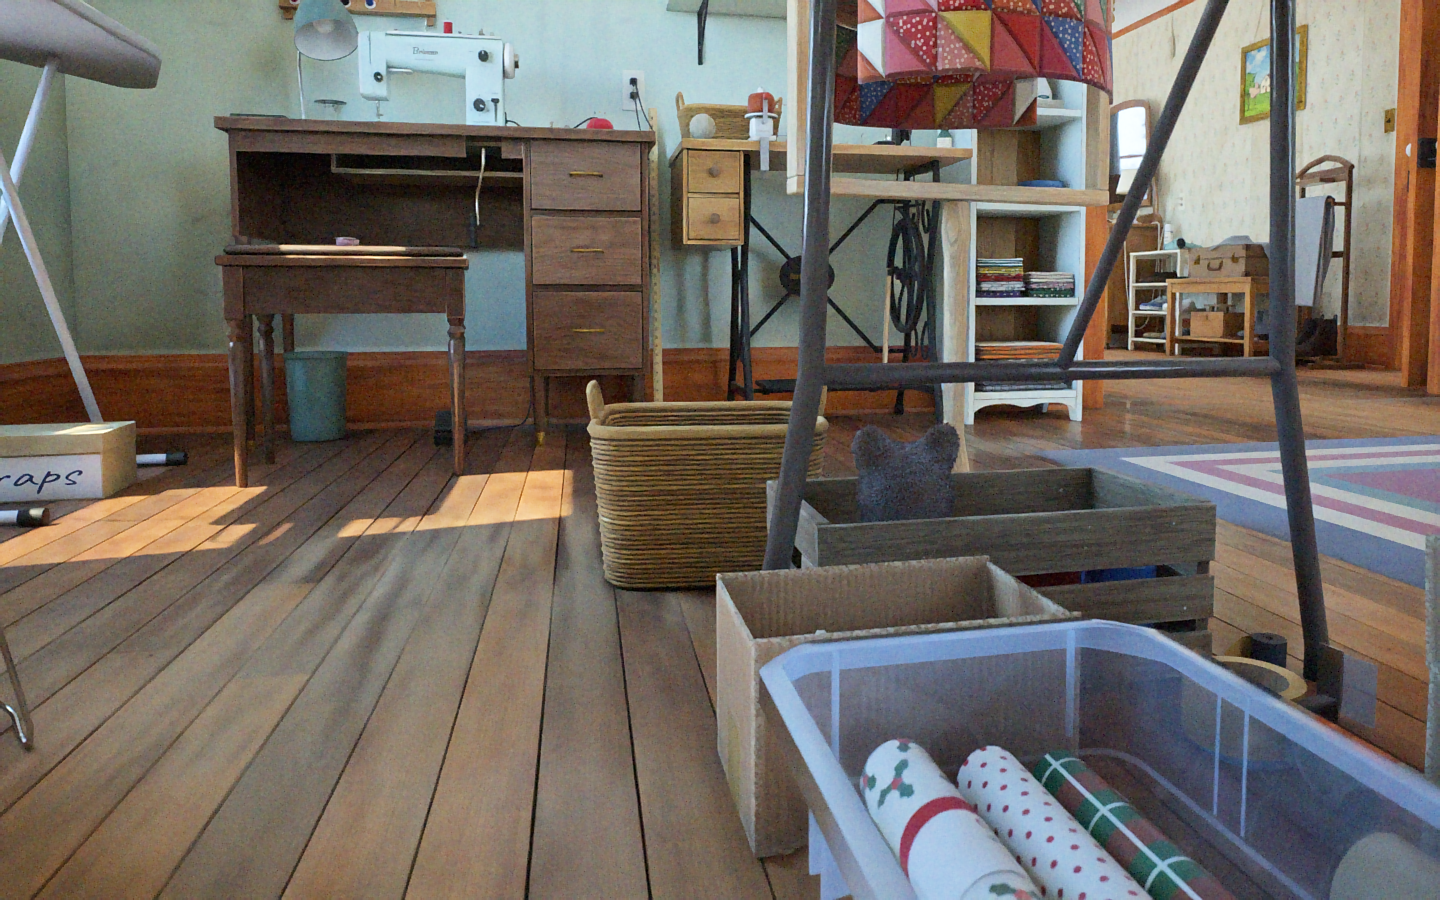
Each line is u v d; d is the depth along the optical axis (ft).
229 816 2.450
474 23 9.678
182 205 9.215
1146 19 24.381
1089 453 7.988
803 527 3.168
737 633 2.448
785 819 2.284
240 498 6.301
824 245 2.824
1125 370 3.068
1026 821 1.868
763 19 10.299
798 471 2.847
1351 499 6.168
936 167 9.442
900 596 2.902
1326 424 9.889
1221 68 21.638
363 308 6.795
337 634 3.777
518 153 8.335
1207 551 3.327
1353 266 18.003
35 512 5.500
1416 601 4.167
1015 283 10.000
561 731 2.941
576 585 4.425
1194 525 3.308
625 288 8.617
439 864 2.248
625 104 10.031
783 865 2.248
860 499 3.355
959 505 3.908
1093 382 11.336
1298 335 18.077
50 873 2.198
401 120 9.589
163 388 9.224
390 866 2.239
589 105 9.970
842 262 10.657
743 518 4.327
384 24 9.499
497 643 3.685
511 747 2.836
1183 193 23.058
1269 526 5.456
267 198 8.672
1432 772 2.246
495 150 8.906
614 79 10.007
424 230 9.473
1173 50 23.348
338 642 3.690
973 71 4.279
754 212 10.411
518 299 9.941
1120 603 3.260
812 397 2.842
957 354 5.063
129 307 9.173
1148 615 3.288
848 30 5.519
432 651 3.600
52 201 8.710
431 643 3.683
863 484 3.343
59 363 8.713
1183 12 22.967
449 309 6.965
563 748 2.830
